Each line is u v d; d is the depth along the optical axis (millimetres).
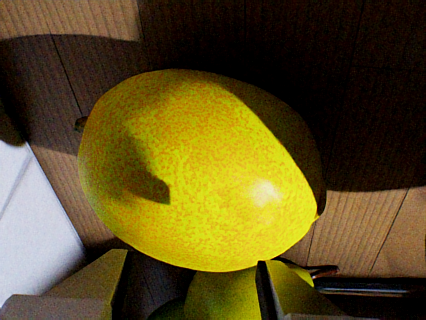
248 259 170
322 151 226
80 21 191
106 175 162
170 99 161
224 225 159
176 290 392
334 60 184
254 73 196
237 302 274
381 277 313
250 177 156
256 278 129
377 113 201
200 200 155
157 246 167
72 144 258
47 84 224
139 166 156
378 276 313
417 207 248
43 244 288
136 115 159
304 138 173
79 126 188
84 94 225
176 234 160
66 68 213
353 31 173
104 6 183
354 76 188
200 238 160
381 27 169
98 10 185
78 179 284
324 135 218
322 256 305
